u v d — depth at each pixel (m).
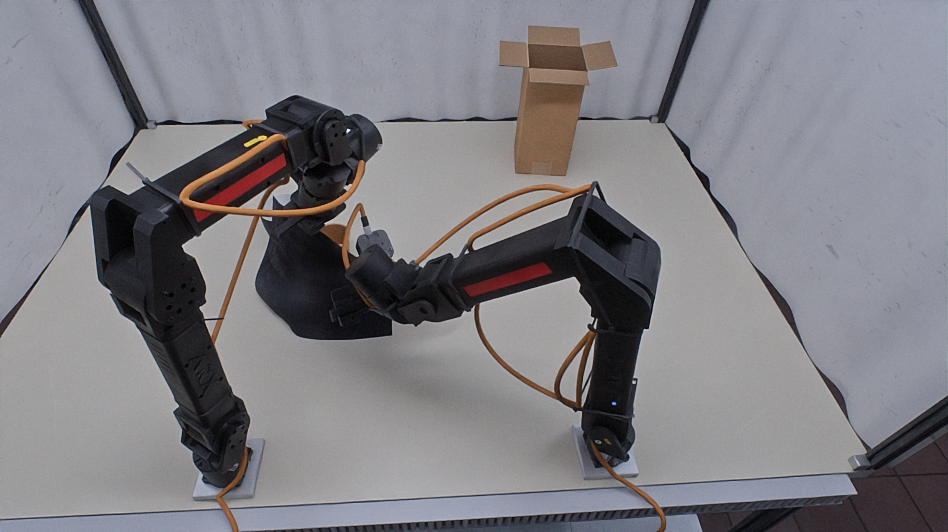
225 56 1.267
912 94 0.716
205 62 1.291
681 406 0.843
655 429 0.814
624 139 1.393
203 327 0.559
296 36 1.248
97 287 0.986
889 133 0.756
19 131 0.976
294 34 1.245
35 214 0.992
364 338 0.920
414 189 1.219
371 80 1.334
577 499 0.739
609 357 0.586
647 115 1.473
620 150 1.356
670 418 0.828
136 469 0.749
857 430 0.815
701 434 0.810
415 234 1.112
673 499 0.743
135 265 0.485
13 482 0.731
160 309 0.478
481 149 1.342
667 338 0.938
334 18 1.225
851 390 0.845
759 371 0.893
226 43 1.241
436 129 1.402
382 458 0.771
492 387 0.859
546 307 0.981
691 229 1.146
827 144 0.865
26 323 0.923
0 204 0.915
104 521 0.702
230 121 1.517
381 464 0.764
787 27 0.974
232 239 1.086
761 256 1.049
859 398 0.821
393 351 0.903
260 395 0.837
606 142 1.380
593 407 0.669
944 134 0.682
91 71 1.186
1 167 0.917
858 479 1.605
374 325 0.939
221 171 0.487
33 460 0.753
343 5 1.201
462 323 0.949
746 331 0.953
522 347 0.916
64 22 1.101
